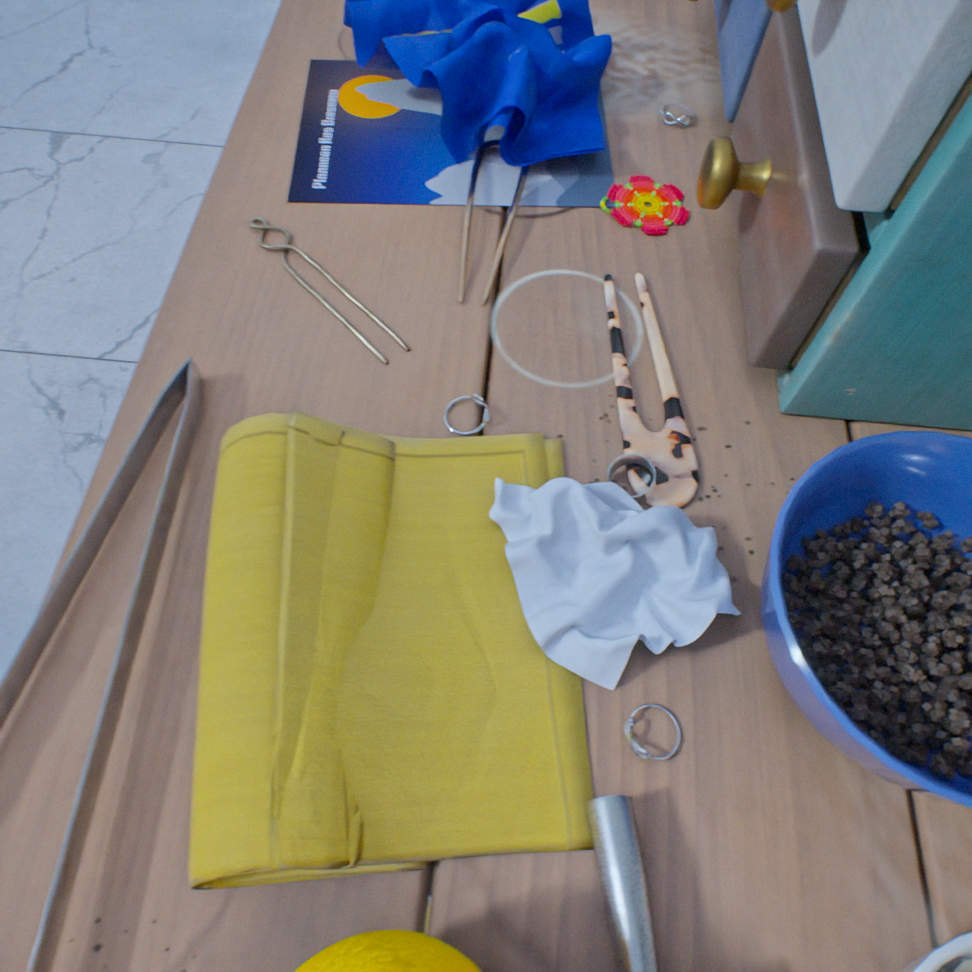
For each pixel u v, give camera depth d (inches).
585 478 12.41
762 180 12.78
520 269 14.62
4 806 9.74
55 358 51.74
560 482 11.43
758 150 13.48
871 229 10.29
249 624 9.67
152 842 9.60
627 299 14.34
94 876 9.39
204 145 62.80
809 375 12.09
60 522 45.85
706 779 10.20
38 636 10.47
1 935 9.06
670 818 9.95
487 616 11.08
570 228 15.21
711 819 9.96
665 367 13.39
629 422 12.79
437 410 12.96
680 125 16.81
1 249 56.39
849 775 10.29
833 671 9.93
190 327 13.64
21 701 10.38
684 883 9.58
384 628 10.50
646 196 15.75
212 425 12.65
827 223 10.63
